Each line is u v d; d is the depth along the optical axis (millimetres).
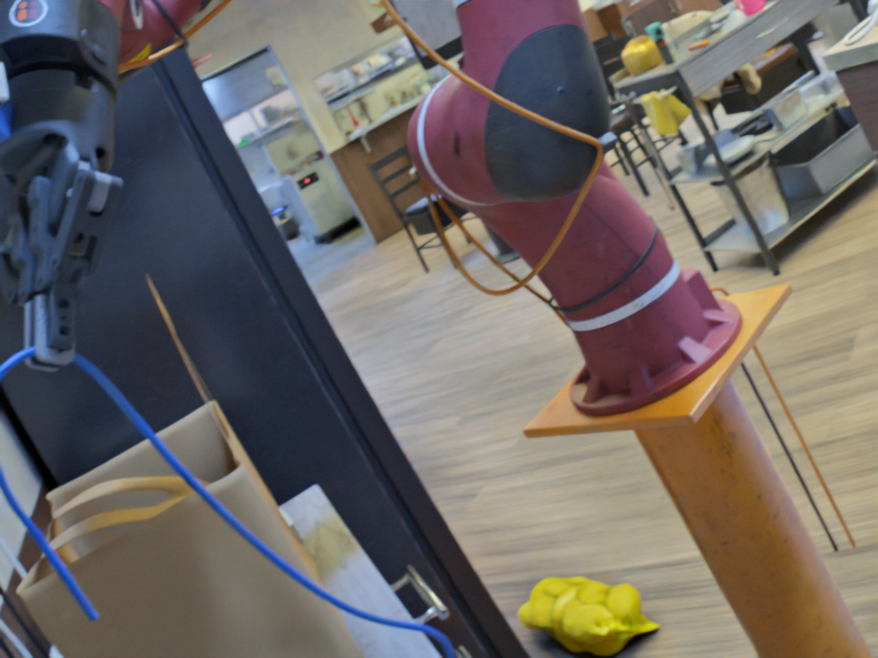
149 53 784
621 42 5845
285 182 11050
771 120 3598
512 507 2701
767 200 3492
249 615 683
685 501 995
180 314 1585
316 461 1604
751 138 3539
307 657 689
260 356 1613
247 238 1659
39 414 1474
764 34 3484
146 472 930
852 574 1671
